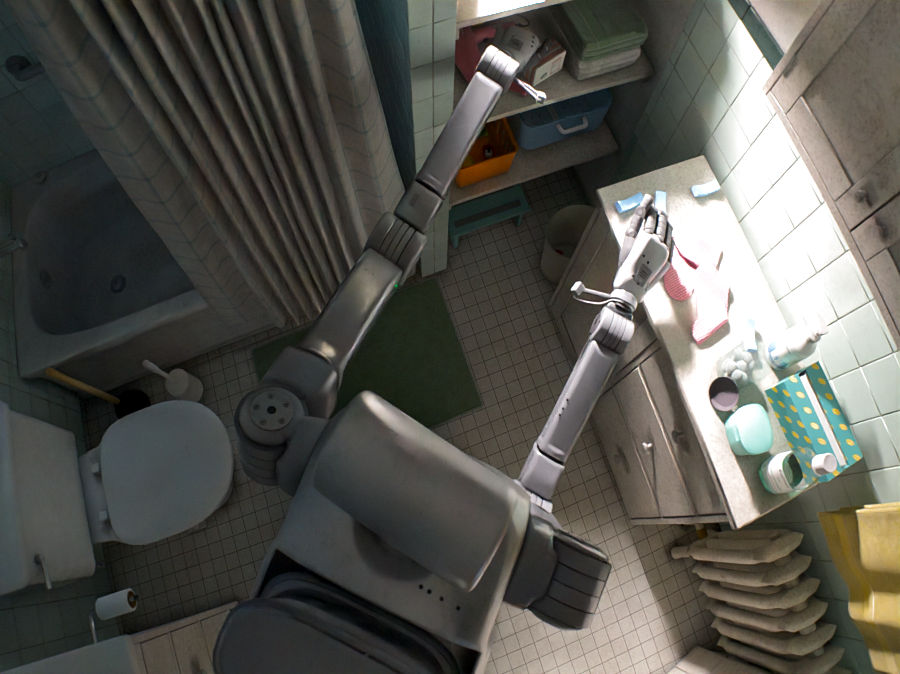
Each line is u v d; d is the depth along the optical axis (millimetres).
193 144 1100
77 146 1913
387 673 519
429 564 547
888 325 857
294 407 848
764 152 1249
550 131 1835
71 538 1456
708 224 1390
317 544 701
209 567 1915
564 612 755
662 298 1330
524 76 1556
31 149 1818
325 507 717
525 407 2100
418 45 1139
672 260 1353
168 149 1073
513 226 2312
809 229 1178
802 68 879
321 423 835
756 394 1264
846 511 1168
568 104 1951
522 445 2060
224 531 1953
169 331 1889
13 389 1661
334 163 1332
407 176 1777
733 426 1198
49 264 1957
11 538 1210
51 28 746
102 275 2152
